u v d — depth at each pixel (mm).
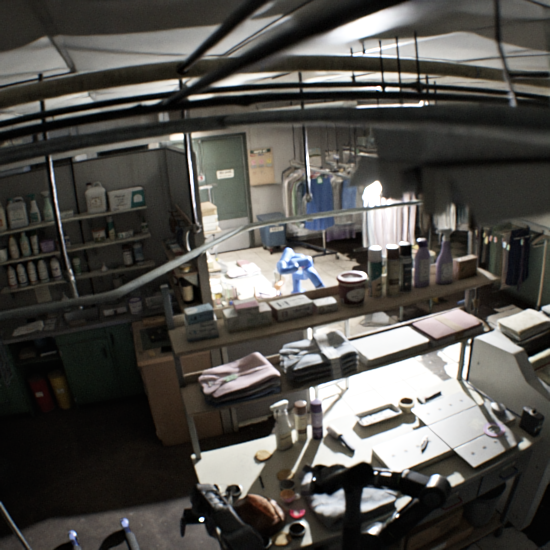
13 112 2302
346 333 4101
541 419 2042
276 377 1975
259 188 8741
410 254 2122
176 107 1034
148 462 3424
